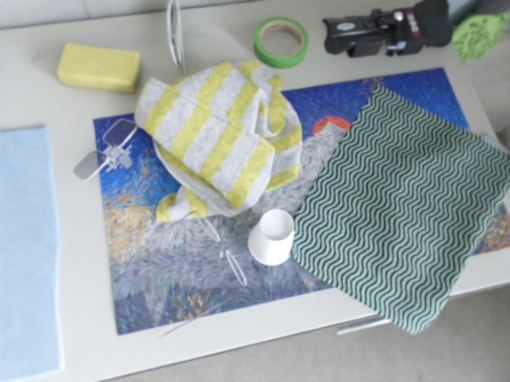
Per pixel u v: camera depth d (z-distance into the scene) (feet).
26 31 2.562
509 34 3.864
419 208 2.347
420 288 2.183
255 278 2.151
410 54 2.696
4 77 2.439
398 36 2.583
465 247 2.260
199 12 2.724
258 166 2.281
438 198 2.386
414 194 2.374
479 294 5.150
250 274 2.156
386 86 2.637
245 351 4.697
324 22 2.575
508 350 4.943
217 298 2.100
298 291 2.146
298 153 2.353
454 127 2.540
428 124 2.559
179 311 2.064
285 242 1.969
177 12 2.565
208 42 2.647
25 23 2.581
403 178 2.397
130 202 2.236
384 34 2.550
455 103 2.639
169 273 2.123
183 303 2.078
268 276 2.160
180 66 2.567
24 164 2.250
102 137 2.355
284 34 2.719
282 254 2.107
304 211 2.295
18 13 2.507
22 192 2.197
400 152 2.461
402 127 2.536
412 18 2.632
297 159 2.347
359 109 2.560
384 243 2.249
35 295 2.023
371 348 4.821
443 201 2.383
